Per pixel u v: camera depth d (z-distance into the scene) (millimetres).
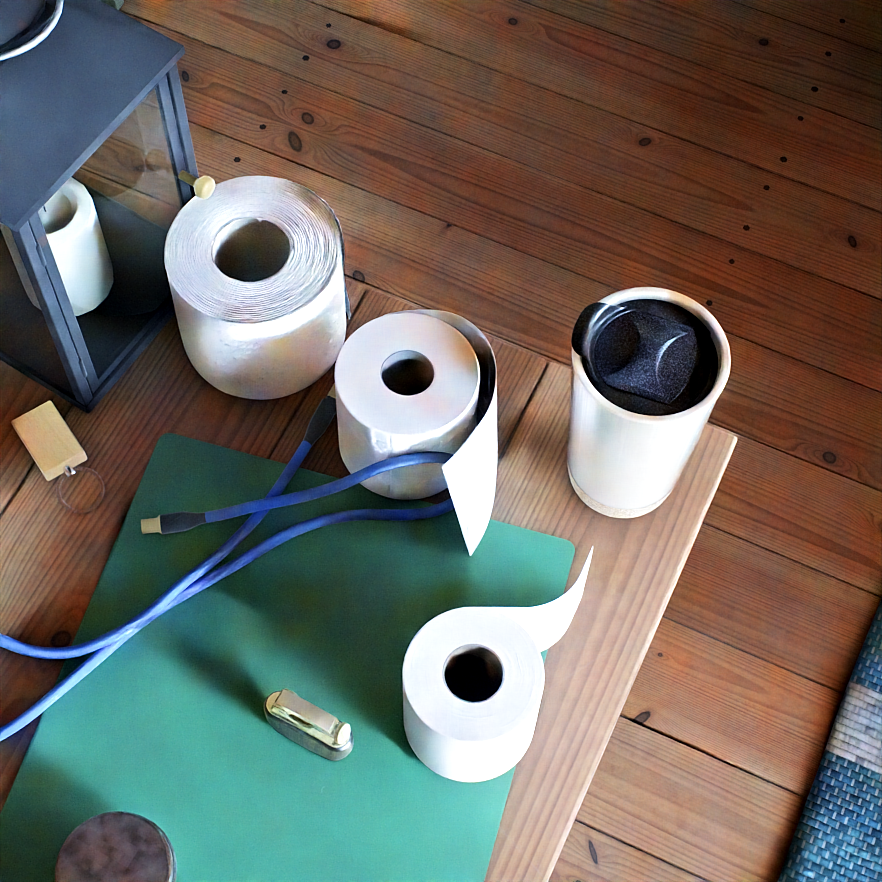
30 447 1021
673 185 1951
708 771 1616
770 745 1629
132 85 886
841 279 1890
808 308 1872
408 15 2071
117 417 1046
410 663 883
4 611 983
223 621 979
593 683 966
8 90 844
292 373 1033
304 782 934
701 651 1675
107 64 877
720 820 1593
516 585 992
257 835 919
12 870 908
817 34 2064
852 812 1591
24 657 970
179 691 958
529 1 2084
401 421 949
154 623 978
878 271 1897
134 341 1052
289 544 1003
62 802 927
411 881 908
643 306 912
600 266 1895
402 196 1938
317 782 934
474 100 2008
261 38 2050
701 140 1983
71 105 865
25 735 947
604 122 1995
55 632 977
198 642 973
